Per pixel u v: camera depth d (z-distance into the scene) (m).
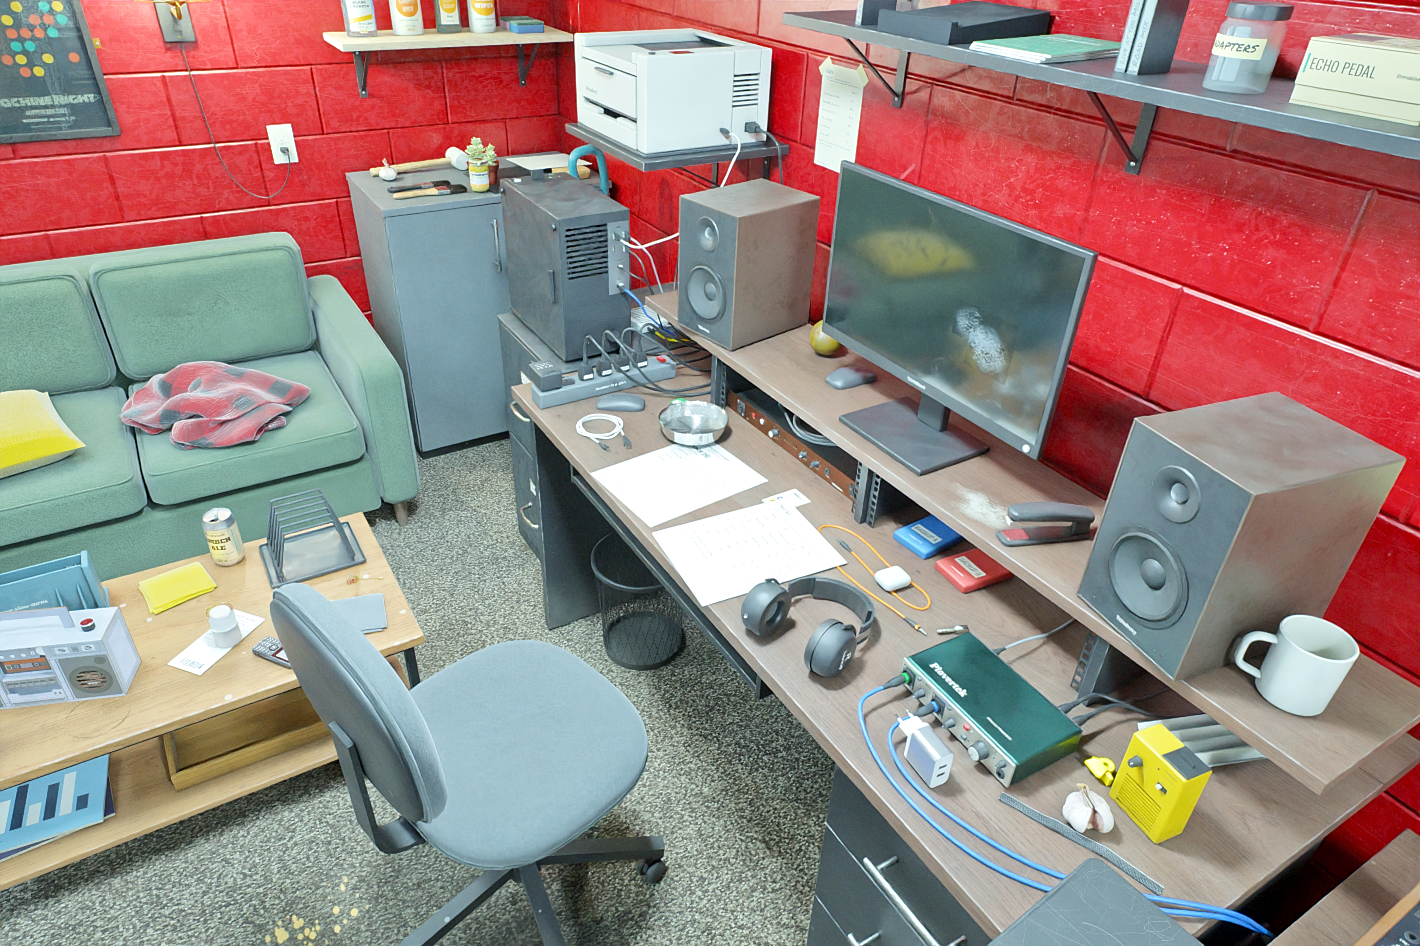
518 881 1.788
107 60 2.549
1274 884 1.280
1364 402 1.261
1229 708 1.122
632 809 2.020
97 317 2.580
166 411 2.426
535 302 2.288
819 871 1.457
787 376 1.846
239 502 2.504
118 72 2.574
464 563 2.725
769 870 1.906
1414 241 1.164
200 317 2.685
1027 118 1.603
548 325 2.250
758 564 1.578
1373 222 1.197
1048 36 1.446
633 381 2.046
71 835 1.773
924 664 1.319
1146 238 1.470
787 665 1.378
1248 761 1.253
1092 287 1.578
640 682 2.341
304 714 2.028
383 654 1.836
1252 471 1.037
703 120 2.071
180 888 1.836
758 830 1.985
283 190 2.933
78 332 2.542
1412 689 1.160
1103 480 1.663
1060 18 1.501
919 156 1.843
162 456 2.382
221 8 2.625
